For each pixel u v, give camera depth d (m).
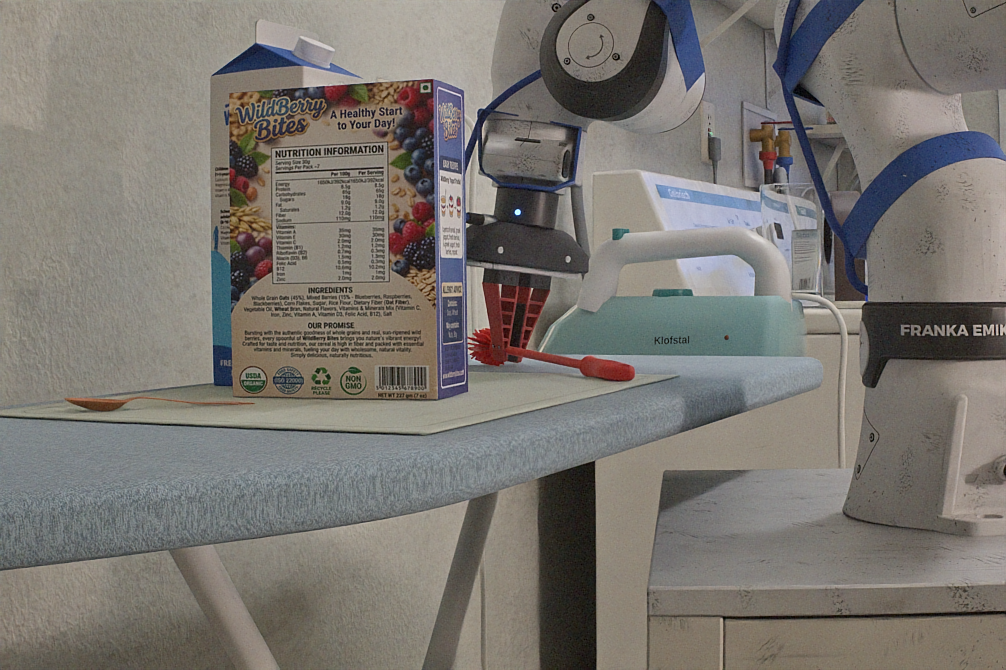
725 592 0.719
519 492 1.871
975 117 3.604
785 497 1.008
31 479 0.543
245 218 0.913
